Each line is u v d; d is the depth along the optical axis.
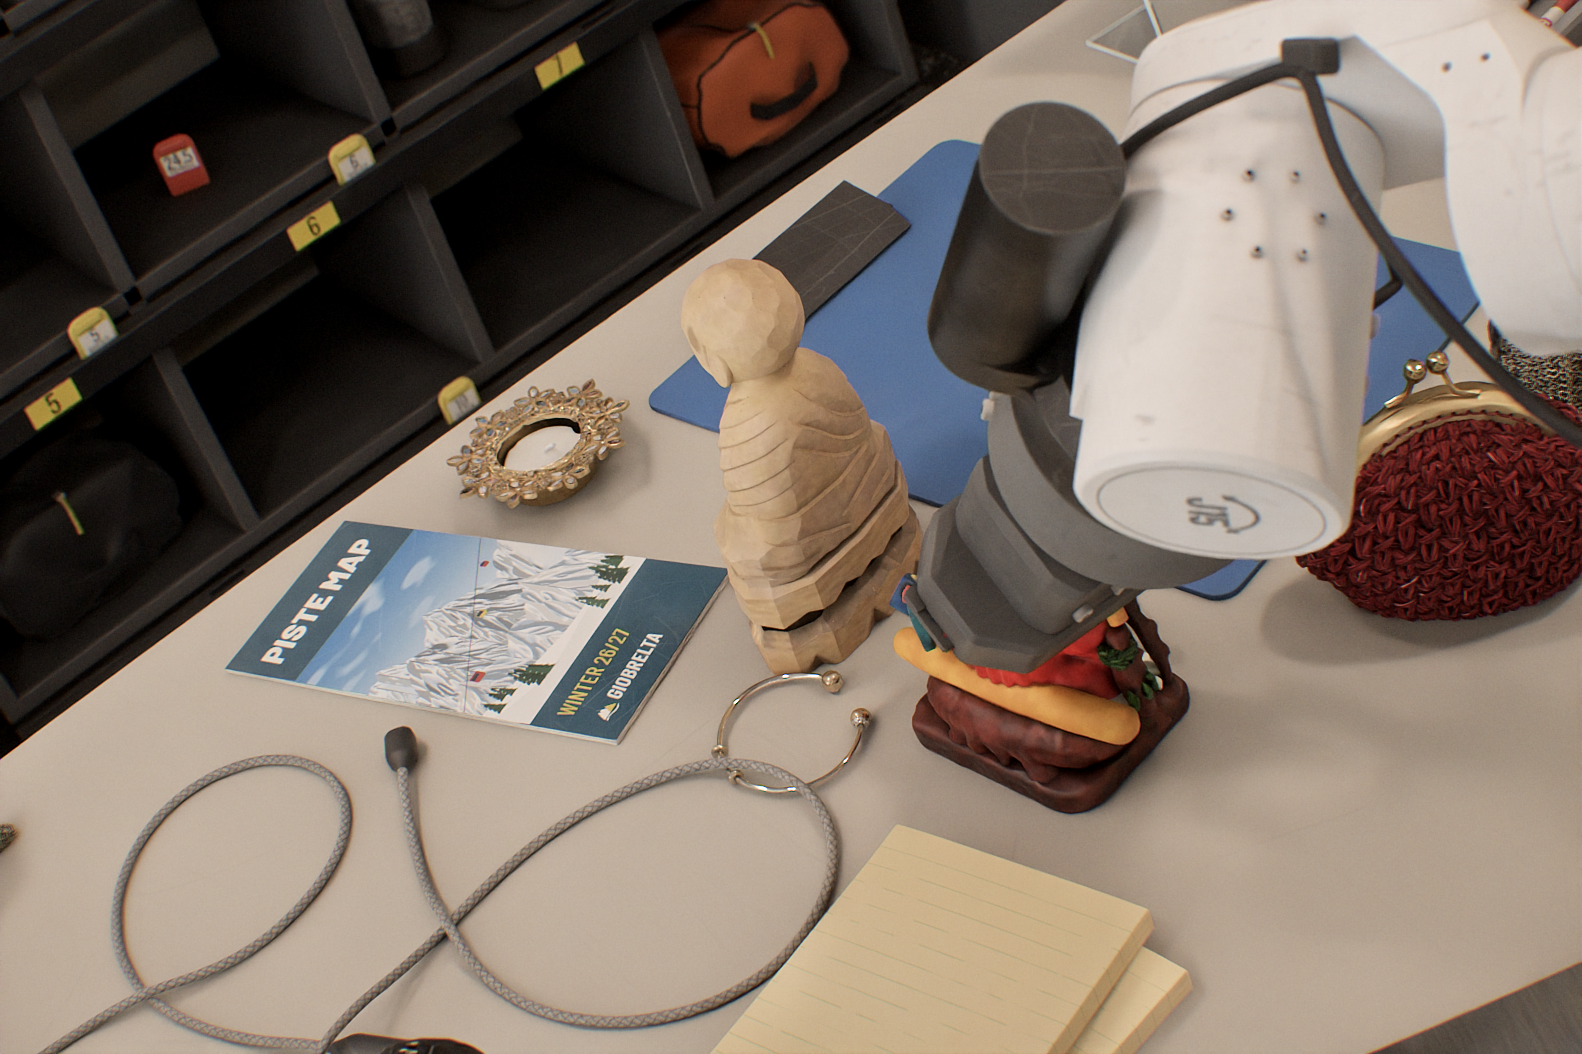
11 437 1.999
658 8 2.285
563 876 0.852
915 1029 0.726
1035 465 0.623
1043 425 0.603
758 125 2.484
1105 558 0.638
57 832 0.952
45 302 2.081
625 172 2.532
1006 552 0.686
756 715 0.891
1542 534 0.791
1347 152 0.539
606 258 2.420
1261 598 0.861
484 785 0.903
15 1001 0.878
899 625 0.907
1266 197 0.528
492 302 2.417
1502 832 0.742
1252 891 0.756
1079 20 1.238
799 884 0.817
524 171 2.620
